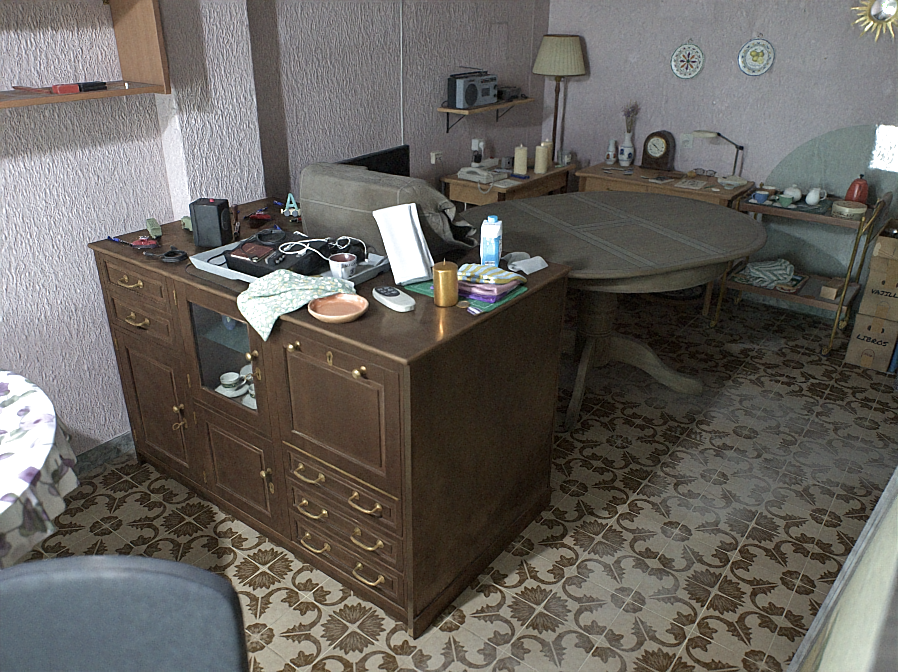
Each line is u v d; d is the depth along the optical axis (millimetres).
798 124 3976
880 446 3015
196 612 1214
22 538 1507
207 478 2550
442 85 3960
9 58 2245
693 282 2846
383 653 2058
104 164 2573
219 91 2729
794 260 4229
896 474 1647
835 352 3808
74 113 2444
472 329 1908
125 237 2528
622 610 2206
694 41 4155
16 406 1822
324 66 3259
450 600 2211
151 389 2584
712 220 3298
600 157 4745
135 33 2405
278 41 3026
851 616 1443
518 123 4676
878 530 1687
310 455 2099
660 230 3154
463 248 2351
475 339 1933
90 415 2791
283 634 2117
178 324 2309
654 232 3127
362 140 3578
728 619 2176
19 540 1502
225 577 2322
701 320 4173
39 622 1231
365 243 2339
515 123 4647
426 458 1894
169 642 1240
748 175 4224
